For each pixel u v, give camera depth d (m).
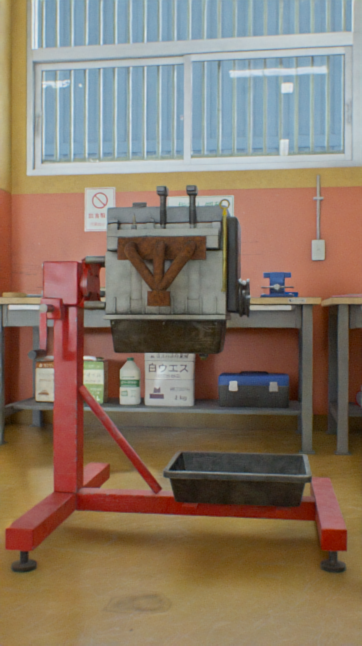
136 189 4.278
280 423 4.153
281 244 4.153
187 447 3.585
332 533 1.816
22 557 1.839
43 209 4.359
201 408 3.718
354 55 4.104
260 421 4.170
